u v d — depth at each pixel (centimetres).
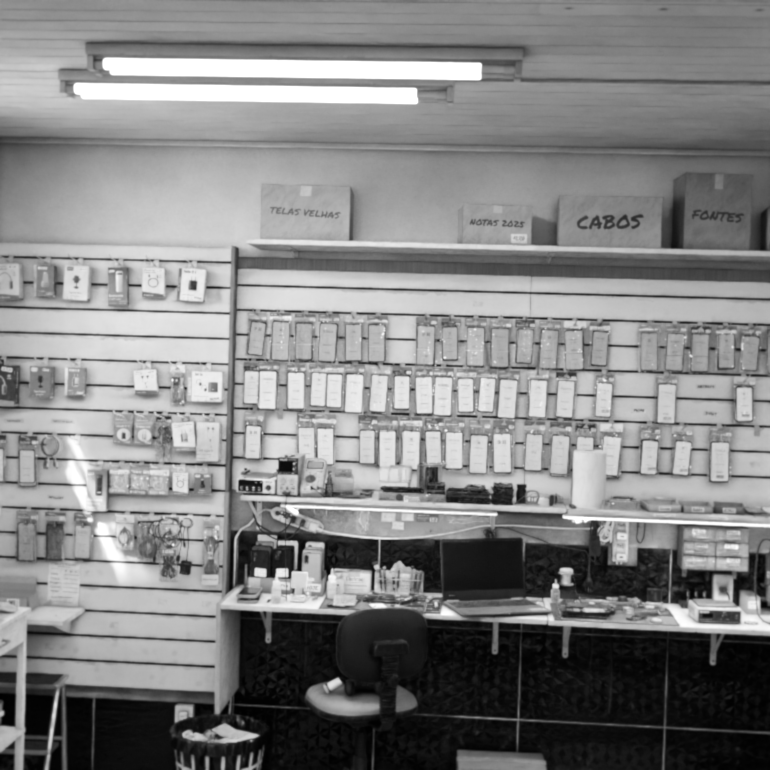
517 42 334.8
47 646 513.0
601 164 499.1
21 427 511.8
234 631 501.3
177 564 509.8
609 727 503.1
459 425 500.3
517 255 498.1
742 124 439.9
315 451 508.8
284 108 436.4
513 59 340.0
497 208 476.7
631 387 498.3
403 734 509.8
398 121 454.4
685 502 482.8
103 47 348.5
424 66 343.0
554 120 443.3
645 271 496.6
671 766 501.4
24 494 512.4
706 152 493.3
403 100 384.3
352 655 449.2
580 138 477.5
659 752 501.7
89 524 510.5
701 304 495.4
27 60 374.4
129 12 316.8
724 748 499.8
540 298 500.3
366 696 468.4
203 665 509.9
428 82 375.5
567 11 303.4
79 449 510.1
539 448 500.7
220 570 506.7
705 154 493.5
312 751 512.8
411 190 505.2
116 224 515.0
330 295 506.9
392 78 376.3
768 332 491.1
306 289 507.6
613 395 500.6
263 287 509.0
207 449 498.9
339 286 506.6
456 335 502.0
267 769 514.4
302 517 508.0
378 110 434.8
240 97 388.1
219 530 504.3
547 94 399.7
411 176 505.1
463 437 501.3
